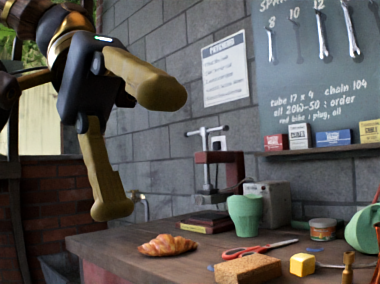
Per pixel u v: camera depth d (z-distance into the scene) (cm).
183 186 148.0
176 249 66.5
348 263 38.5
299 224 84.3
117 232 94.3
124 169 190.0
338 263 52.6
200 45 140.7
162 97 19.2
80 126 28.2
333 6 92.2
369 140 79.5
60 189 187.1
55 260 172.2
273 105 109.2
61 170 188.5
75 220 191.2
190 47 145.8
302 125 95.1
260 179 115.0
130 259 65.3
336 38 92.1
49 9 33.1
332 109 93.4
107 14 211.7
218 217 91.4
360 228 52.8
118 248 75.0
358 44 86.7
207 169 95.9
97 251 73.6
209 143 135.3
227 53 127.7
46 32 31.7
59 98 29.2
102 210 24.5
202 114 138.9
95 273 78.4
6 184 164.8
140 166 176.5
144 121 174.3
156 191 164.6
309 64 99.2
